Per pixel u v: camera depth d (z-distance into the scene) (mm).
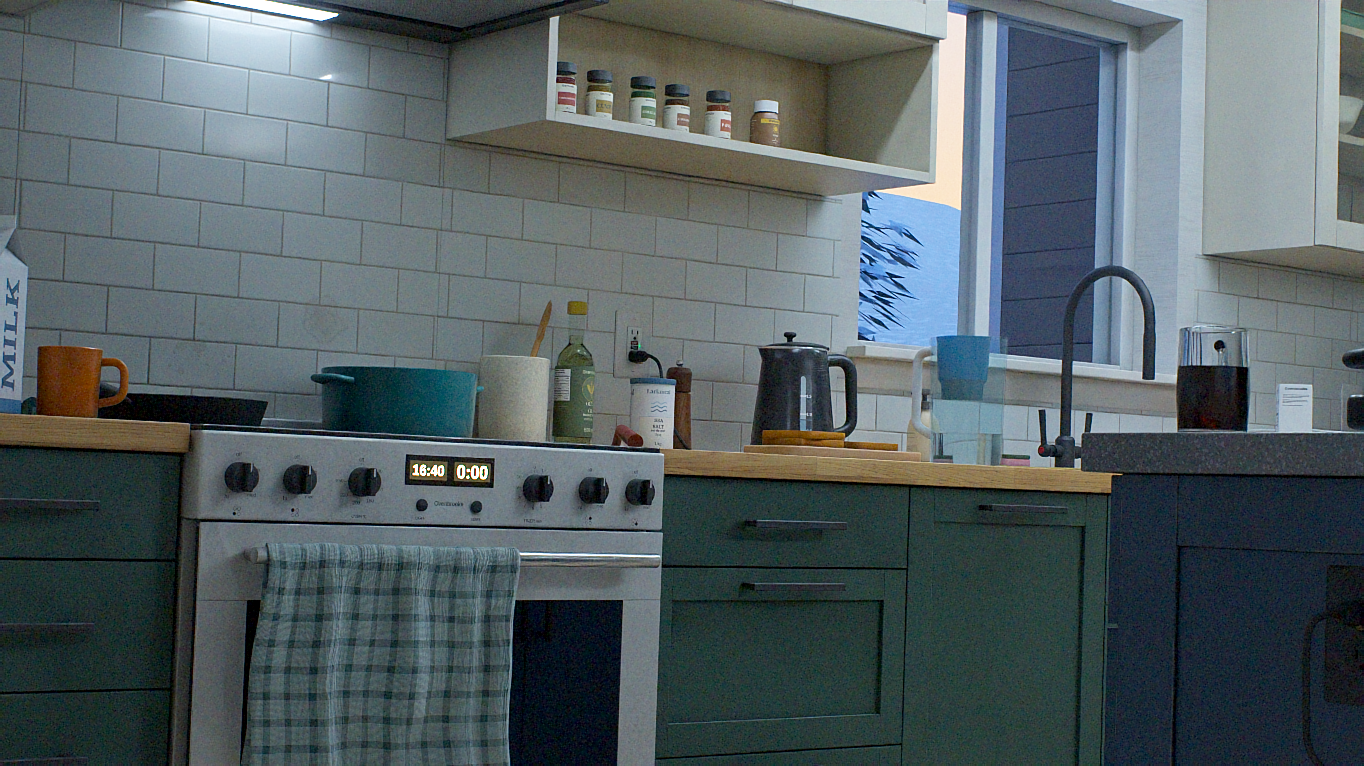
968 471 3757
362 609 2914
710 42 4230
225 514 2867
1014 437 4752
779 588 3459
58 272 3416
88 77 3452
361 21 3701
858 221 4488
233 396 3600
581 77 4037
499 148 3933
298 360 3675
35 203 3395
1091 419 4737
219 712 2853
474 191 3899
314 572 2871
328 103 3719
